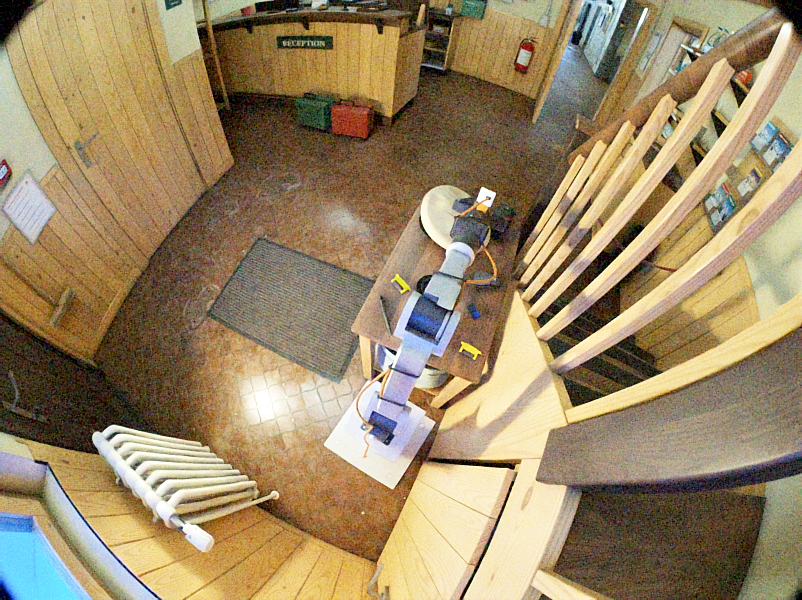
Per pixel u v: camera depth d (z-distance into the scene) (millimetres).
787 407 63
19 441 237
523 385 627
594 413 333
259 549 763
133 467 542
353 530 1192
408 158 2253
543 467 353
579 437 306
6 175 337
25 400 373
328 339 1573
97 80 627
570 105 3342
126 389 1297
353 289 1707
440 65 3084
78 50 382
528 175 2341
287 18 1617
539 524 311
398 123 2484
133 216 1384
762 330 113
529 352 677
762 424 80
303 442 1350
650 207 1442
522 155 2470
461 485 643
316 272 1732
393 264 1058
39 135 456
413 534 800
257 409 1388
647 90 1933
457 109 2725
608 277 430
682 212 268
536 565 261
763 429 78
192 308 1569
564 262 1962
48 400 515
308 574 754
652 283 1519
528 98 3161
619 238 1770
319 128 2299
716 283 923
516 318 913
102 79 654
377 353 1264
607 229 477
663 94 293
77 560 200
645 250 350
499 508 432
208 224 1837
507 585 281
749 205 136
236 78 2307
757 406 90
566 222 763
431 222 1002
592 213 581
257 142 2259
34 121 379
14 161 364
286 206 1941
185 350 1460
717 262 190
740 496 320
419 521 821
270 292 1652
